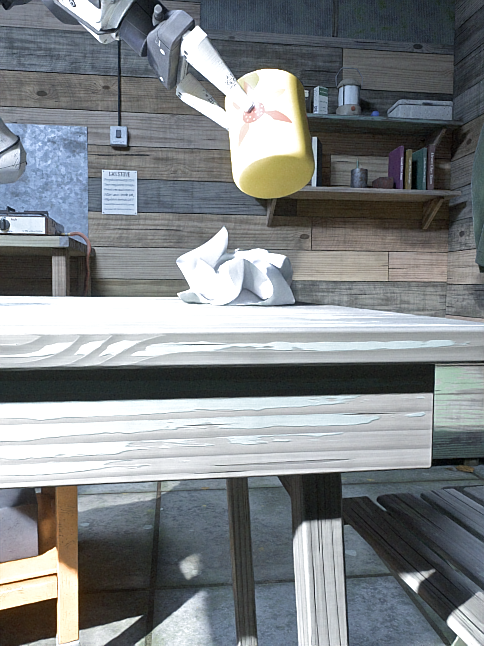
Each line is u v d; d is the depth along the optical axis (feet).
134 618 3.787
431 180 7.670
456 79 8.034
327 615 1.127
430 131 7.842
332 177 8.007
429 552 1.751
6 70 7.372
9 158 3.323
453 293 8.117
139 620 3.765
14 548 3.149
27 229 6.112
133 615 3.821
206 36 1.590
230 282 1.725
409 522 1.990
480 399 6.989
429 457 0.926
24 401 0.815
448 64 8.113
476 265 7.503
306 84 7.870
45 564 3.118
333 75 7.910
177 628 3.683
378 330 0.815
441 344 0.827
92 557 4.629
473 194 6.418
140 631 3.646
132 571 4.409
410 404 0.914
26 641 3.534
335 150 7.987
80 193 7.565
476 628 1.363
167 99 7.650
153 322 0.872
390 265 8.203
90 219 7.616
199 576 4.341
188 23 1.598
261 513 5.552
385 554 1.752
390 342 0.814
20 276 7.552
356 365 0.894
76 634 3.087
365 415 0.902
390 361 0.820
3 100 7.386
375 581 4.291
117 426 0.839
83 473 0.835
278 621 3.769
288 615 3.839
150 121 7.639
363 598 4.056
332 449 0.897
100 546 4.825
